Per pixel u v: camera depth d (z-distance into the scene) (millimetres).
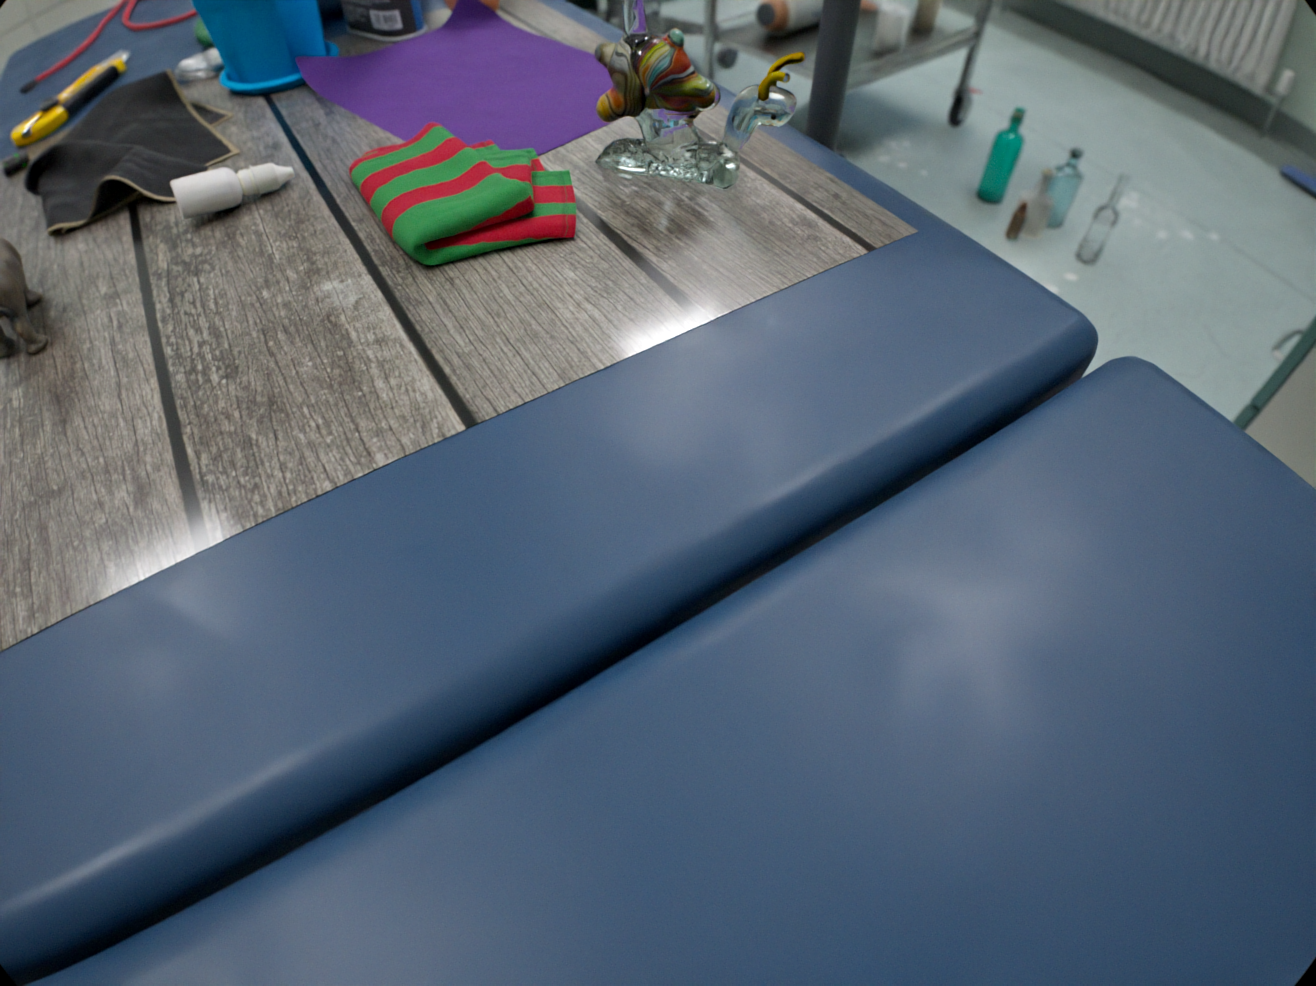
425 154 462
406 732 249
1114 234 1621
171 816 224
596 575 282
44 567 285
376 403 342
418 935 204
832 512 318
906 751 238
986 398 348
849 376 351
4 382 360
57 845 215
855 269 405
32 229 464
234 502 306
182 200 430
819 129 538
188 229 448
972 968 196
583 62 594
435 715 253
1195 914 200
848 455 321
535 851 220
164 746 239
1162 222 1663
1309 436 764
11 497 309
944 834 221
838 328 373
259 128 539
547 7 692
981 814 224
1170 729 239
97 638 265
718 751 239
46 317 396
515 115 531
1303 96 1875
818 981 196
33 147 559
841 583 279
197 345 373
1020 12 2615
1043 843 218
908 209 445
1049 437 325
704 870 216
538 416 336
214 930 203
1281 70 1898
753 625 268
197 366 362
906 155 1837
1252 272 1544
